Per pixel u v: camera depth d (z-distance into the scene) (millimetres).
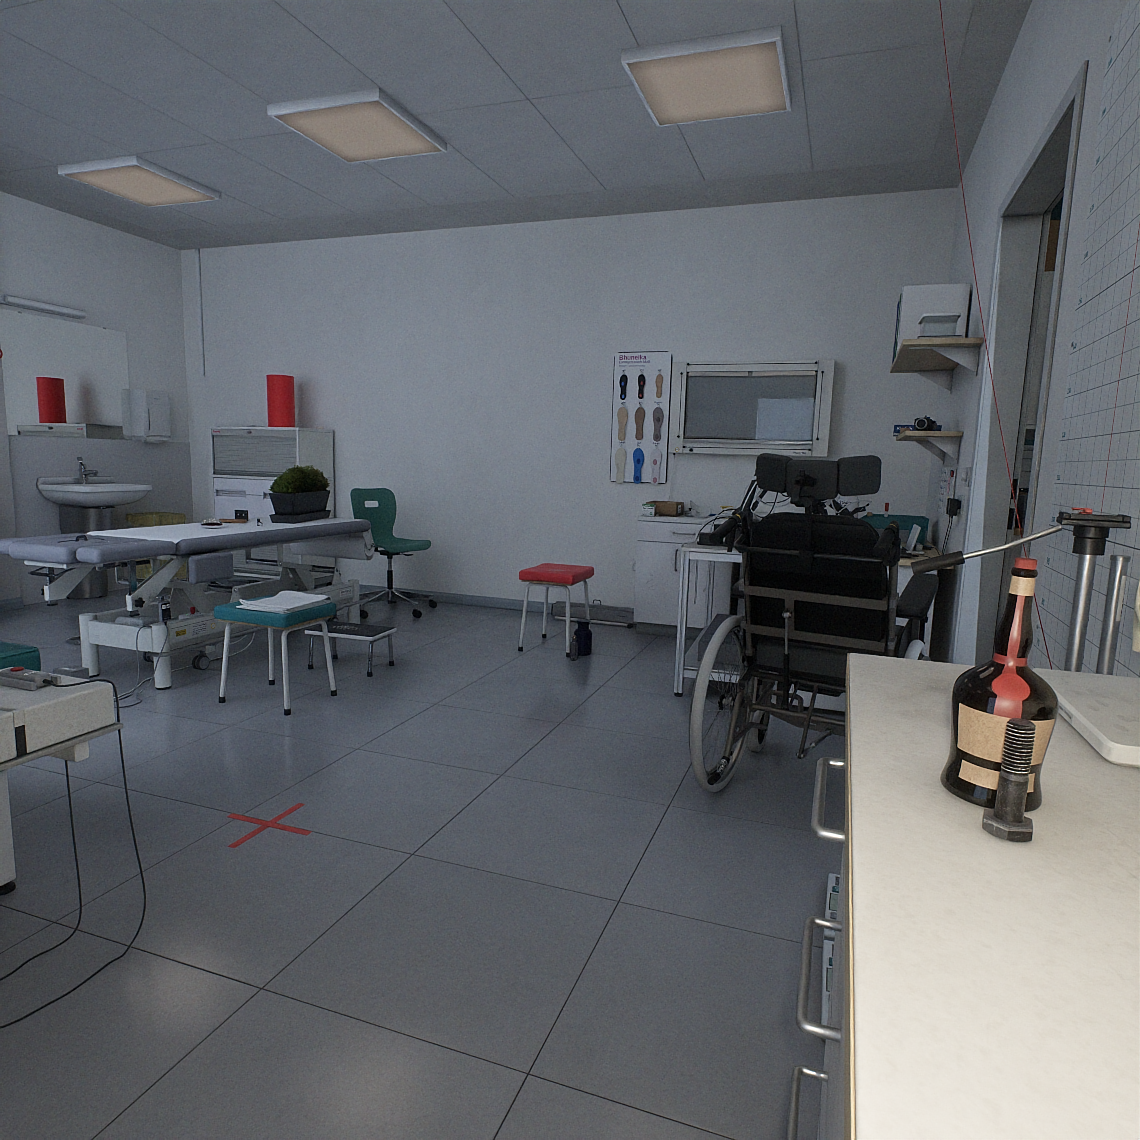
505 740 3015
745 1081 1381
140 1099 1304
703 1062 1422
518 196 4708
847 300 4623
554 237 5184
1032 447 4008
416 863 2085
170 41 3037
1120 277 1460
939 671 832
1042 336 2979
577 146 3932
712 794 2579
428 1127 1266
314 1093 1327
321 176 4470
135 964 1643
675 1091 1354
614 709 3433
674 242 4921
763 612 2463
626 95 3369
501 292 5364
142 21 2901
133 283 5875
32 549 3159
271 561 4384
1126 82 1519
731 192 4542
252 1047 1425
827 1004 1529
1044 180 2471
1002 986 324
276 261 5957
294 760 2756
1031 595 488
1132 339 1369
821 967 1702
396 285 5633
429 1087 1346
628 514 5264
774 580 2372
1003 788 455
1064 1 2145
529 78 3245
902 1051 286
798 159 4012
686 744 3032
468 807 2428
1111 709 662
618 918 1862
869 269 4560
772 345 4802
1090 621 1470
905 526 4015
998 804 459
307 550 5007
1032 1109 262
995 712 483
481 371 5494
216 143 4035
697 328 4943
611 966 1684
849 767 559
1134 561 1276
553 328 5270
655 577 4816
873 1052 285
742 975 1668
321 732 3041
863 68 3082
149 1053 1403
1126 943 356
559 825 2327
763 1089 1364
